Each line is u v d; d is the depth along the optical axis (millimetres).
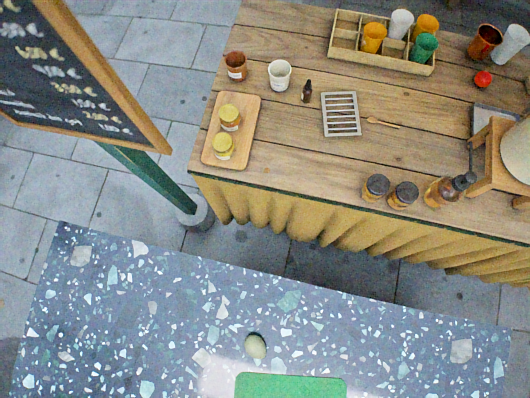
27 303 1737
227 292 998
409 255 1378
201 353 955
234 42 1116
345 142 989
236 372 935
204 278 1014
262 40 1111
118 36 2198
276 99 1044
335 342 939
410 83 1029
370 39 965
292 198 1004
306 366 927
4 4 317
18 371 968
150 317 993
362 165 965
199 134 1029
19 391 950
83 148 1974
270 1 1158
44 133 2027
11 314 1725
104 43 2191
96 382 948
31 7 319
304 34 1111
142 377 946
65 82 487
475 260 1114
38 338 994
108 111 564
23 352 984
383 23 1070
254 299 987
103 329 991
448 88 1016
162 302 1003
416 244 1138
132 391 936
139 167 970
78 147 1979
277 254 1722
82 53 385
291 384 912
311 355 934
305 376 918
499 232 884
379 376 904
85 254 1060
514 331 1526
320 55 1079
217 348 956
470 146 754
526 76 1013
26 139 2027
